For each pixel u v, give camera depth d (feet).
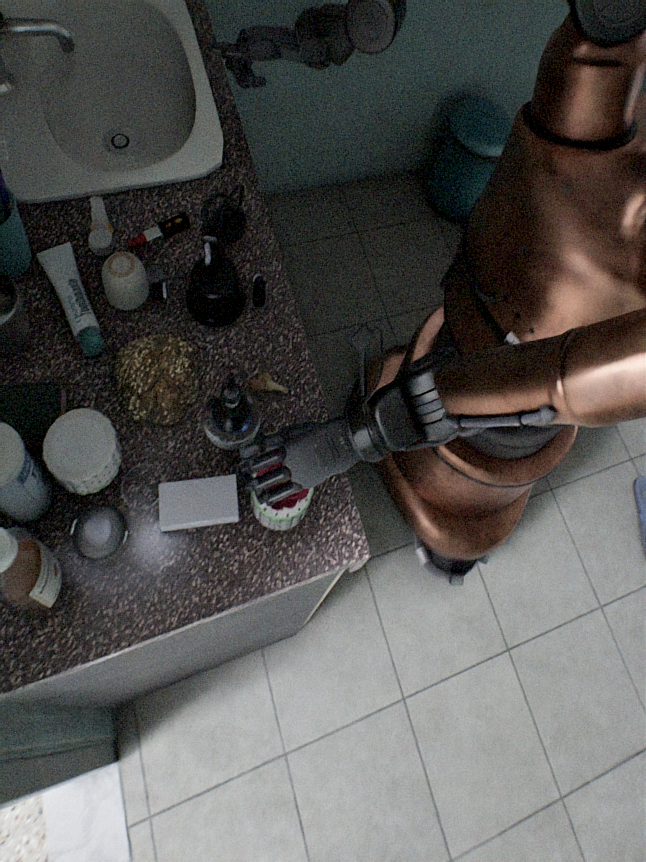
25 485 2.113
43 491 2.270
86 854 3.993
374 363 4.966
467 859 4.358
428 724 4.680
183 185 3.152
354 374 5.838
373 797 4.413
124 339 2.733
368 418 2.067
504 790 4.585
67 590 2.270
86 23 3.691
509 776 4.631
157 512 2.446
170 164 3.144
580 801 4.648
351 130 6.225
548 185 2.488
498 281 2.754
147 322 2.789
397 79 5.888
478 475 3.881
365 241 6.538
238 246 3.056
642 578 5.500
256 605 2.644
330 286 6.212
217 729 4.413
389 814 4.387
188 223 3.015
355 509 2.600
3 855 3.915
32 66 3.253
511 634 5.080
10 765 2.318
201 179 3.190
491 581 5.237
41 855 3.949
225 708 4.478
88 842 4.020
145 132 3.778
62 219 2.935
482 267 2.846
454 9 5.457
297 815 4.284
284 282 3.016
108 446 2.284
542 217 2.479
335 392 5.721
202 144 3.239
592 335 1.443
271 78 5.360
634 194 2.513
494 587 5.220
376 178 6.947
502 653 5.002
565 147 2.558
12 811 4.016
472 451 3.913
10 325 2.438
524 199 2.545
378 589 5.036
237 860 4.116
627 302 2.386
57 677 2.207
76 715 3.323
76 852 3.988
